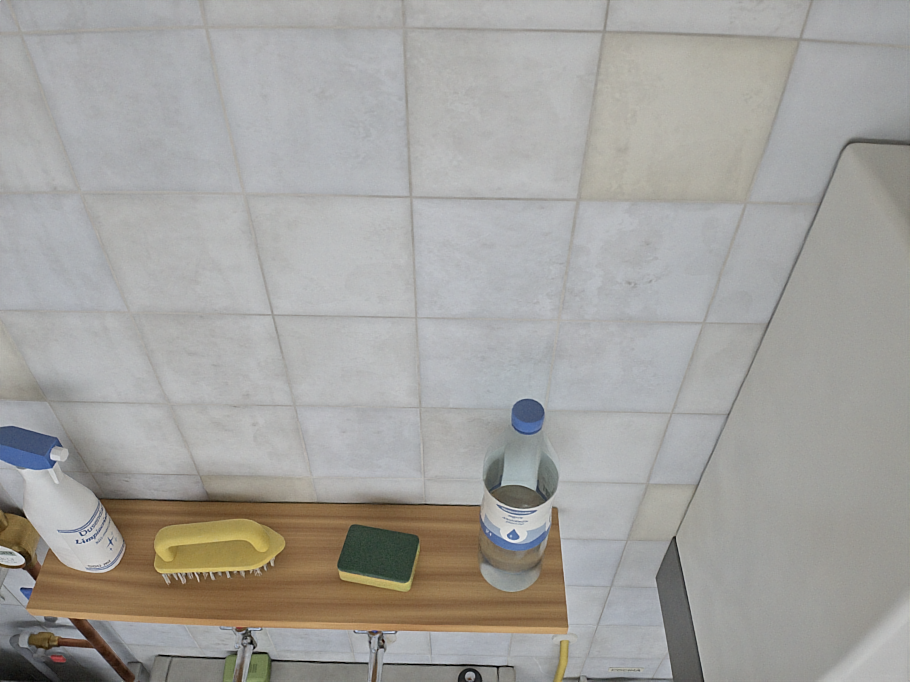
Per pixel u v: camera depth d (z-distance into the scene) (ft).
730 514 2.768
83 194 2.151
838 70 1.838
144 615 2.967
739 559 2.668
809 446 2.149
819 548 2.067
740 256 2.283
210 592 3.044
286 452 3.077
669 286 2.378
